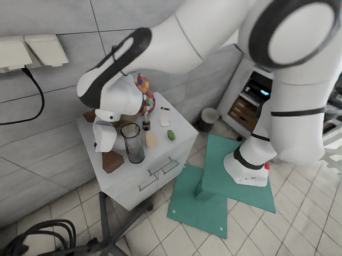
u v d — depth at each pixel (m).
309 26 0.159
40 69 0.489
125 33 0.577
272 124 0.378
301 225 1.155
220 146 0.746
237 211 1.169
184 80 1.046
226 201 1.201
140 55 0.248
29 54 0.418
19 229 0.939
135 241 0.967
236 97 1.582
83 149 0.890
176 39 0.234
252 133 0.506
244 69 1.387
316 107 0.297
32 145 0.662
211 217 1.107
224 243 1.017
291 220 1.172
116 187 0.556
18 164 0.685
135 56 0.248
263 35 0.182
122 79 0.413
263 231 1.095
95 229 0.985
